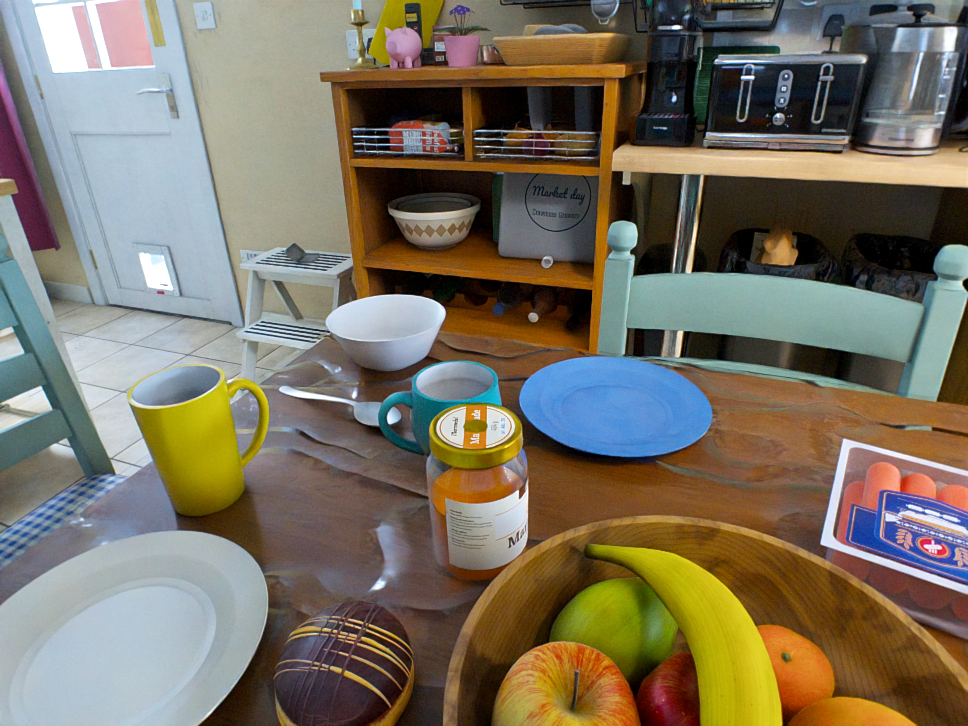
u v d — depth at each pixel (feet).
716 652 0.929
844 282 4.614
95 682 1.257
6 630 1.337
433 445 1.391
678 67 4.448
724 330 2.715
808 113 3.958
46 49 8.294
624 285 2.715
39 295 5.501
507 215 5.693
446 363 1.943
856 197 5.566
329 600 1.467
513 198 5.623
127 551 1.544
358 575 1.536
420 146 5.332
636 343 5.669
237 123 7.664
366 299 2.712
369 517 1.729
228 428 1.716
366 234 6.077
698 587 1.035
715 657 0.924
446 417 1.464
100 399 7.331
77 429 3.337
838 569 1.200
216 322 9.403
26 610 1.386
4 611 1.375
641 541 1.353
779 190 5.778
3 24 8.345
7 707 1.201
